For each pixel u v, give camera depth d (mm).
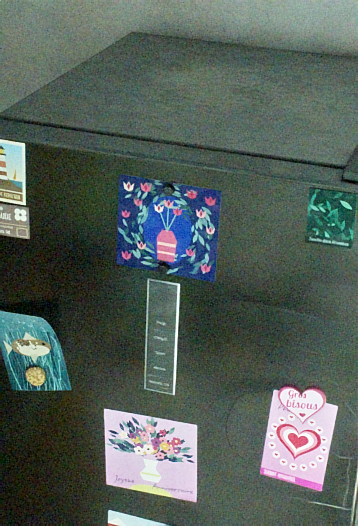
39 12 2101
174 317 1495
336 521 1553
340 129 1537
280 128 1531
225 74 1783
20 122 1525
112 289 1510
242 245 1416
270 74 1794
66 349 1579
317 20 1937
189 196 1410
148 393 1565
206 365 1513
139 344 1534
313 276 1403
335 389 1463
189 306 1481
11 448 1692
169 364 1530
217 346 1494
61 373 1599
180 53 1898
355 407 1465
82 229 1484
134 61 1835
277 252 1405
